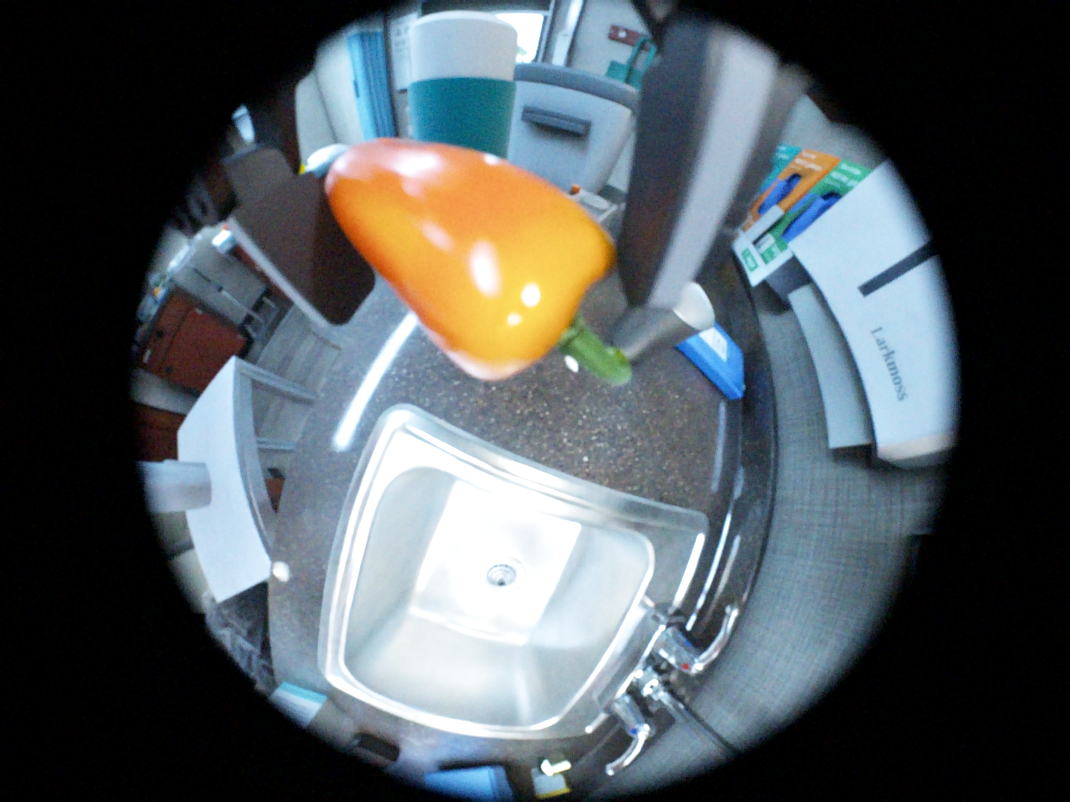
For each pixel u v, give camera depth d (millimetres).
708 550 161
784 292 170
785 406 168
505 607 214
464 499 258
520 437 160
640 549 160
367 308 160
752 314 246
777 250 155
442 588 204
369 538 107
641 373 205
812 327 117
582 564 228
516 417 164
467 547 236
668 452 185
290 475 97
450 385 160
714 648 54
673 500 171
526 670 137
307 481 102
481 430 155
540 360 183
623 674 82
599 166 219
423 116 59
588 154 200
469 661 131
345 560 89
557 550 260
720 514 178
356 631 73
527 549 253
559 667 122
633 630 117
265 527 109
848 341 56
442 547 227
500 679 114
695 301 152
